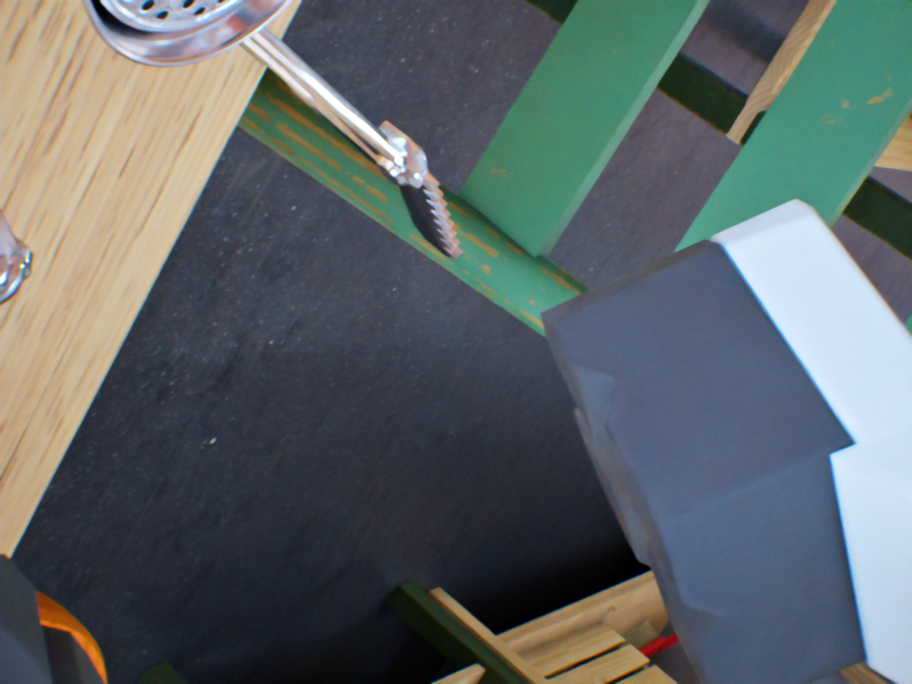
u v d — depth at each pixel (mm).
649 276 85
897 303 4538
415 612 2861
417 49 1865
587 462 3277
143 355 1818
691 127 2627
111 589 2090
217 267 1824
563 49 777
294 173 1827
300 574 2521
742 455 76
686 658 3992
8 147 278
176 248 1741
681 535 76
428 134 2001
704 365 80
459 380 2534
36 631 88
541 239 781
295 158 817
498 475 2928
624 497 90
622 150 2475
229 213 1777
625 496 90
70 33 272
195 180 324
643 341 82
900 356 77
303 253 1947
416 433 2532
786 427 77
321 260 1989
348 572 2666
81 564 1994
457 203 795
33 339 315
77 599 2039
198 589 2282
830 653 86
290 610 2578
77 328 324
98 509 1945
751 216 749
